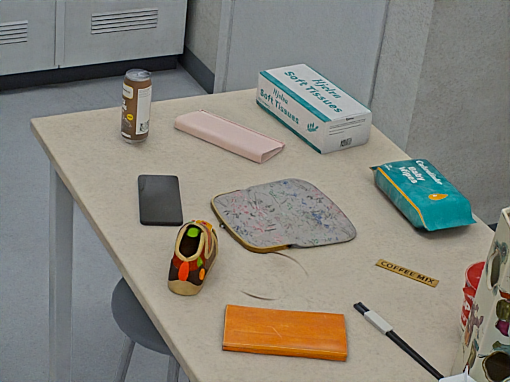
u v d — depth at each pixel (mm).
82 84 3796
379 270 1748
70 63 3705
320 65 3112
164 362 2591
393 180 1907
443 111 2776
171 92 3810
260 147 2013
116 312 2028
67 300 2247
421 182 1898
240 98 2222
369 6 2834
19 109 3595
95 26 3674
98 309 2737
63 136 2016
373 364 1546
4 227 3003
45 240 2970
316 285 1697
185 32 3926
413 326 1631
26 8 3522
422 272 1755
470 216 1869
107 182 1894
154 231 1779
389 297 1688
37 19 3561
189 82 3891
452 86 2744
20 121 3526
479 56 2733
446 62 2691
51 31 3608
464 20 2645
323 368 1528
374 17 2796
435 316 1658
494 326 1399
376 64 2835
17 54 3595
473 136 2876
